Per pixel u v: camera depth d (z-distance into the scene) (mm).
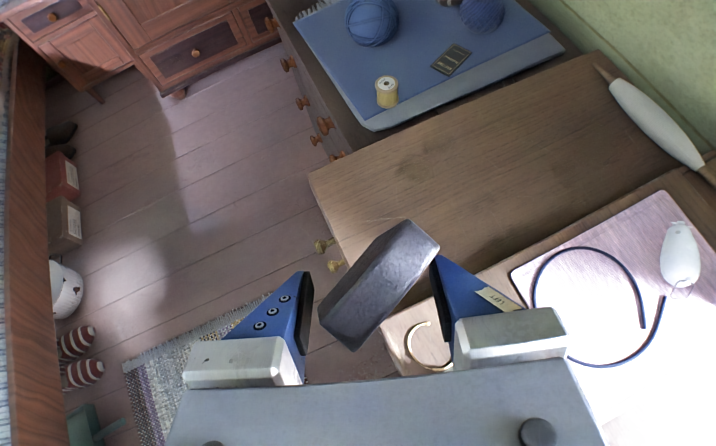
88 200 1456
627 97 422
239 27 1522
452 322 97
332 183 462
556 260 349
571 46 542
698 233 335
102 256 1346
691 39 383
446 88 523
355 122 540
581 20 522
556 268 346
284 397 71
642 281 328
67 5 1224
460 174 442
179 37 1308
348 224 439
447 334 101
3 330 888
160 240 1332
